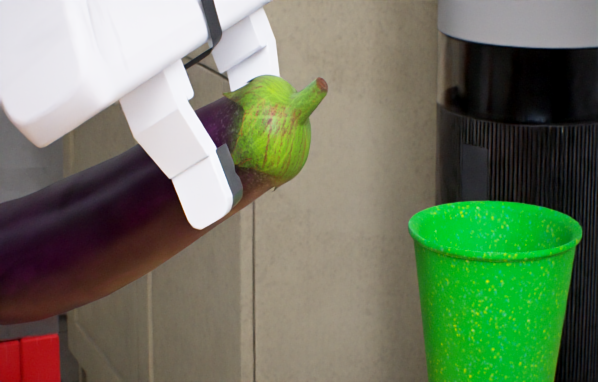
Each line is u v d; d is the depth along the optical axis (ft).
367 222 7.198
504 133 5.688
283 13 6.864
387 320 7.324
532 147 5.723
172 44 1.726
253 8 1.933
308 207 7.065
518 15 5.593
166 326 8.196
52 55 1.577
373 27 7.051
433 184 7.306
